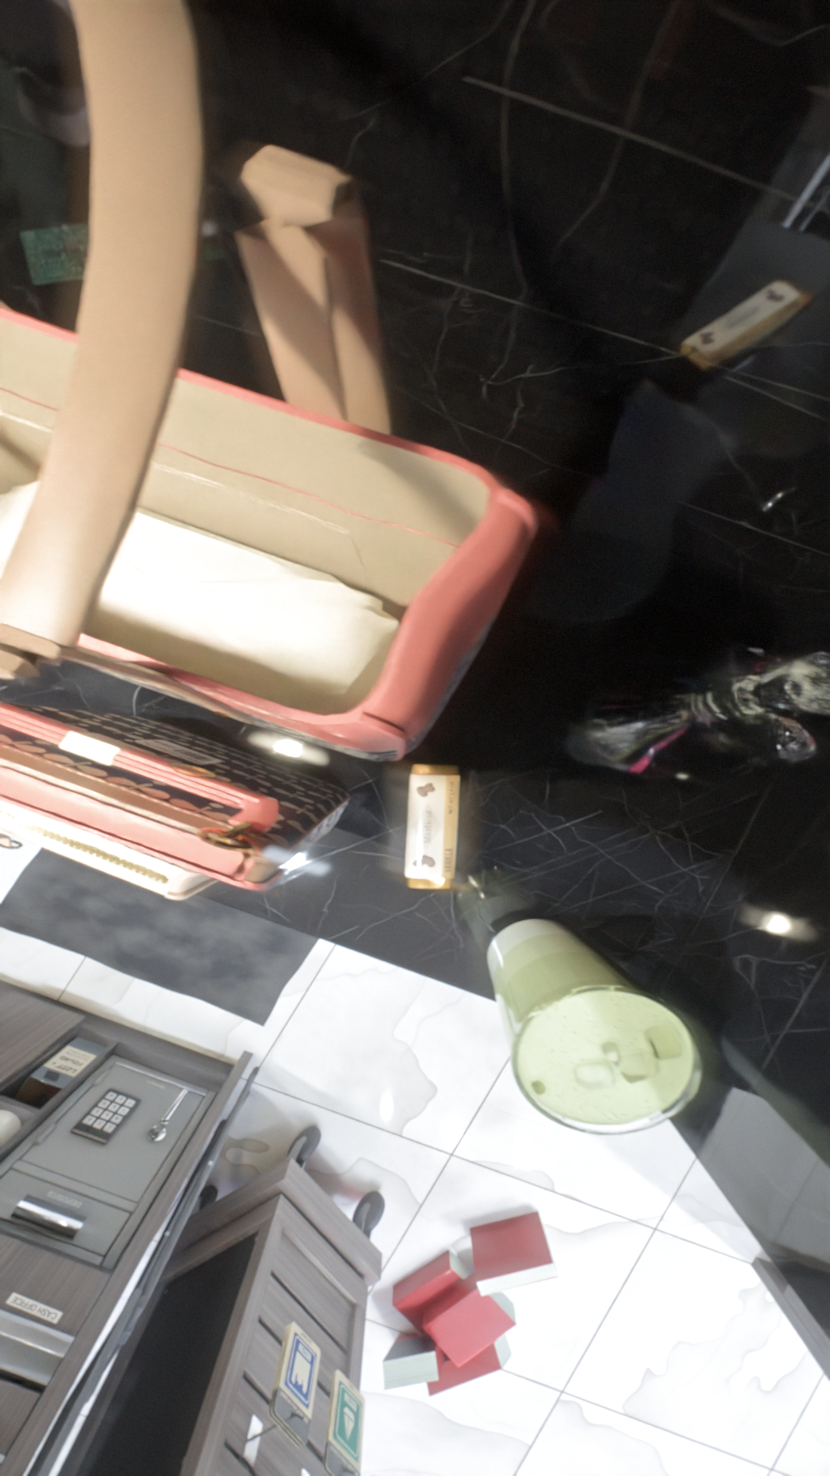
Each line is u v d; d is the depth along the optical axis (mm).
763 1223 195
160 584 210
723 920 305
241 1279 901
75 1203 828
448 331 194
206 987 1266
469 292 175
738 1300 1234
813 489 207
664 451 215
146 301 74
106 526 78
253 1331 809
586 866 336
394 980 1272
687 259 143
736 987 269
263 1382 774
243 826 154
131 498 79
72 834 242
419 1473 1212
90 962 1273
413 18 116
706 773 340
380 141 141
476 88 124
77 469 78
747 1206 204
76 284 238
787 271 138
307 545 219
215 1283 925
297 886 335
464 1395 1221
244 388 272
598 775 339
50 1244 759
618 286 157
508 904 335
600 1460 1214
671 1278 1236
